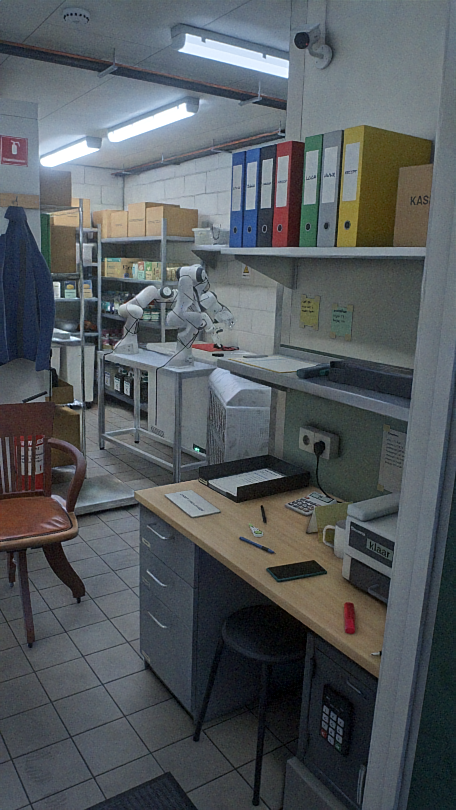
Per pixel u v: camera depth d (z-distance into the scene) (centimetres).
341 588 159.1
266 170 194.7
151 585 223.2
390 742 109.8
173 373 423.8
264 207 197.5
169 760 194.9
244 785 186.0
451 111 88.3
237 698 218.3
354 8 194.3
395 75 184.1
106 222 643.4
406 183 152.3
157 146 551.5
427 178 147.2
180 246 609.1
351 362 187.8
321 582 161.9
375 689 142.9
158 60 313.5
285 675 230.1
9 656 243.9
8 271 308.8
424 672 103.3
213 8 245.9
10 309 314.0
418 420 99.5
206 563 196.8
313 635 160.5
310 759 167.0
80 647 252.0
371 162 163.3
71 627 265.8
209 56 277.5
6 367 328.3
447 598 92.5
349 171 165.3
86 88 368.9
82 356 412.0
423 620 101.9
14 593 291.1
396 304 193.6
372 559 152.2
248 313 525.6
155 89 367.5
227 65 318.3
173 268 566.2
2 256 303.7
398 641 107.7
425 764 99.1
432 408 96.9
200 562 195.4
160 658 223.4
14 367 330.7
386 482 204.4
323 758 162.1
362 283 204.7
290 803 171.6
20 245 306.1
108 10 250.5
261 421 303.5
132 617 275.3
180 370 424.6
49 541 243.4
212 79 343.9
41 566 318.2
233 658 212.8
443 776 96.2
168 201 620.3
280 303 241.1
